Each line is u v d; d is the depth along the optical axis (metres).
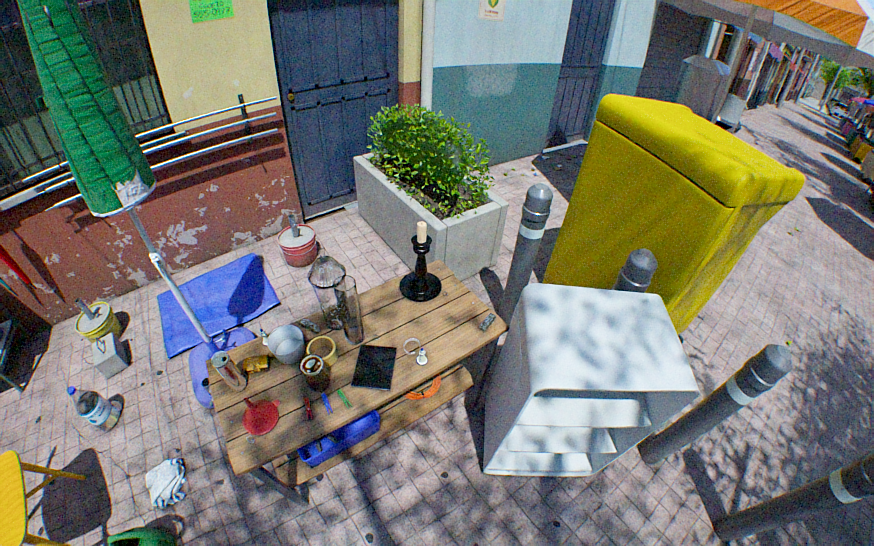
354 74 2.290
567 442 1.221
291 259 2.292
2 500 0.657
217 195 2.141
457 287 1.358
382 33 2.202
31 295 1.561
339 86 2.284
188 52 1.523
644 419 1.014
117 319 1.790
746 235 1.191
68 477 1.027
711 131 1.230
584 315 0.988
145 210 1.866
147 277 2.107
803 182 1.054
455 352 1.135
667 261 1.268
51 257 1.566
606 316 0.986
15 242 1.362
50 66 0.559
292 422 0.917
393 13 2.145
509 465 1.384
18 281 1.463
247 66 1.777
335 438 1.323
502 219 2.166
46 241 1.502
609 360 0.868
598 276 1.718
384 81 2.457
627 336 0.930
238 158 2.090
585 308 1.009
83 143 0.707
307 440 0.883
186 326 1.889
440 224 1.902
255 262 2.358
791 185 1.029
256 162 2.185
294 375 1.034
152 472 1.185
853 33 0.906
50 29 0.513
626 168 1.406
